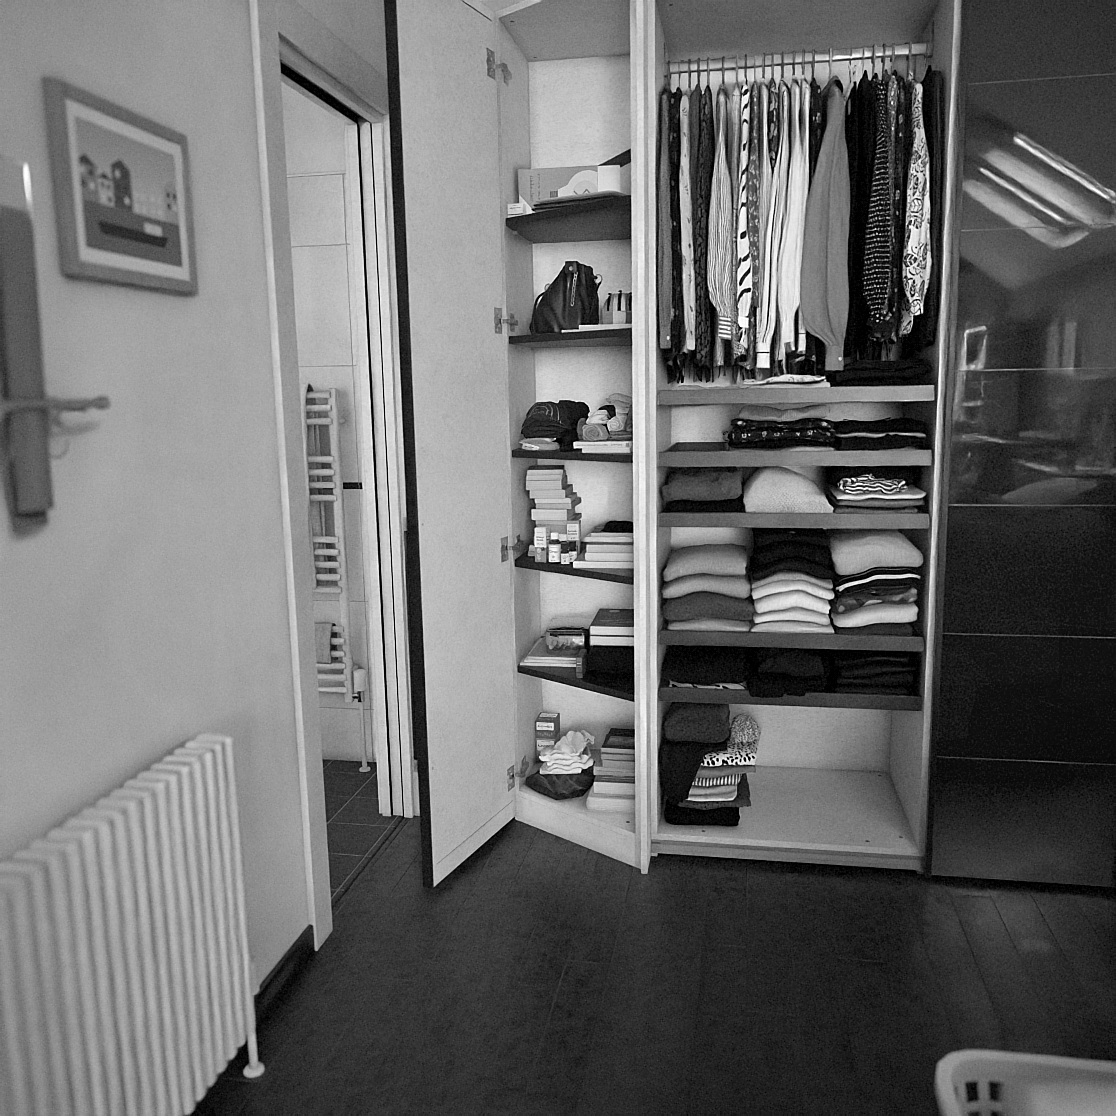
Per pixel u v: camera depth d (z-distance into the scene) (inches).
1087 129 92.58
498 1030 83.26
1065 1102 38.69
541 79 123.40
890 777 127.83
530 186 116.25
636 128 97.86
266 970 86.78
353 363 134.80
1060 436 97.35
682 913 101.16
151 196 67.54
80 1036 55.82
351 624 141.19
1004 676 102.06
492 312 111.12
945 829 105.75
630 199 100.38
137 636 67.72
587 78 122.40
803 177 100.11
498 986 89.40
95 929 57.29
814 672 110.35
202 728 76.02
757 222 100.70
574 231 117.56
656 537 107.75
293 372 89.09
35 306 53.48
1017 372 97.10
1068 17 91.37
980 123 94.11
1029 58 92.49
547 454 112.98
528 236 120.74
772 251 100.75
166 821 63.98
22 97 56.41
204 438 75.82
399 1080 77.45
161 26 69.65
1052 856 104.18
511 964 92.79
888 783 125.94
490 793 116.59
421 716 102.42
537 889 106.60
